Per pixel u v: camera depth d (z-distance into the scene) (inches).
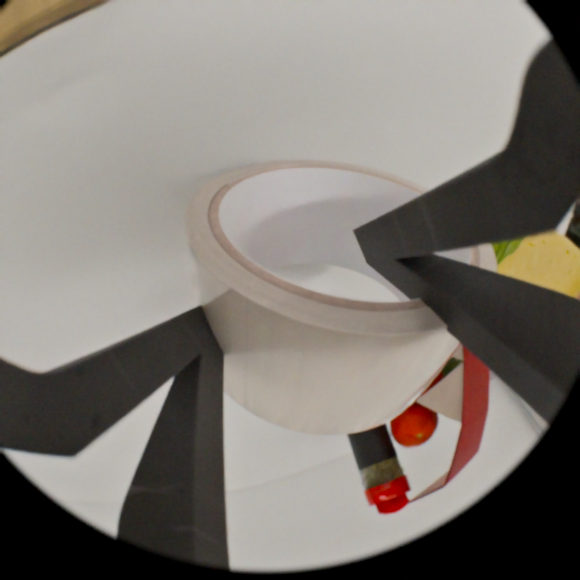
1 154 3.34
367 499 7.67
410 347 2.01
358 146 5.24
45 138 3.55
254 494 17.07
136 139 4.08
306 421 2.75
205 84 3.98
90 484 11.57
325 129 4.90
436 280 2.03
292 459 14.85
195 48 3.66
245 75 4.08
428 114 5.31
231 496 17.03
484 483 12.41
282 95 4.40
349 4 3.81
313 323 2.02
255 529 14.26
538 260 7.39
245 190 4.26
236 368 2.82
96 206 4.37
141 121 3.97
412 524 11.94
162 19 3.29
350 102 4.76
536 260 7.45
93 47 3.16
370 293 7.55
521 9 4.34
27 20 2.10
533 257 7.59
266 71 4.13
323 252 5.61
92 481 11.20
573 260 6.34
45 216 4.12
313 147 5.01
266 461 13.65
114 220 4.59
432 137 5.63
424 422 8.85
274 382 2.55
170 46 3.54
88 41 3.09
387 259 2.59
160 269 5.32
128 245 4.89
